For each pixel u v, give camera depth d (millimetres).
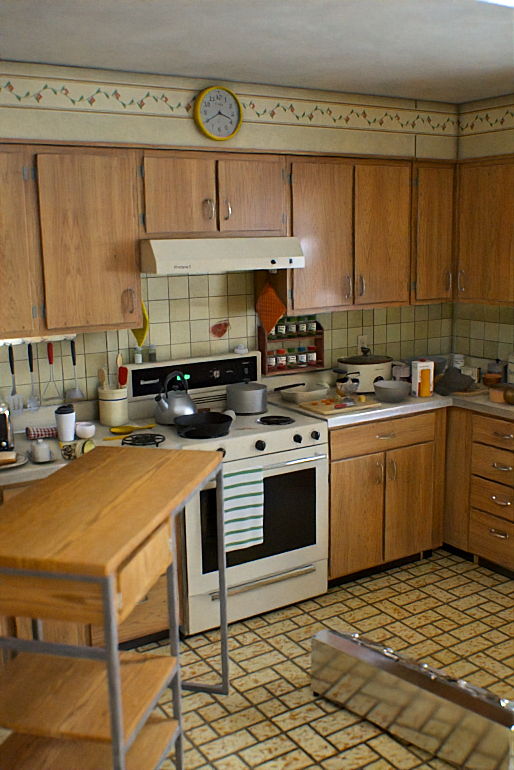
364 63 3192
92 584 2000
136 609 3336
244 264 3545
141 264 3447
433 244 4319
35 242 3191
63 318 3284
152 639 3508
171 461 2810
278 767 2668
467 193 4288
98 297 3351
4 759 2335
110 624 1981
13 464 2997
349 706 2938
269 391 4255
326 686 3013
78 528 2180
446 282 4413
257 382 4143
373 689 2836
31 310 3208
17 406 3514
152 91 3329
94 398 3741
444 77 3508
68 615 2034
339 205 3944
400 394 3996
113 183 3310
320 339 4326
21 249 3150
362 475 3899
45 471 3014
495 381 4387
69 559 1970
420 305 4757
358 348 4543
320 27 2618
